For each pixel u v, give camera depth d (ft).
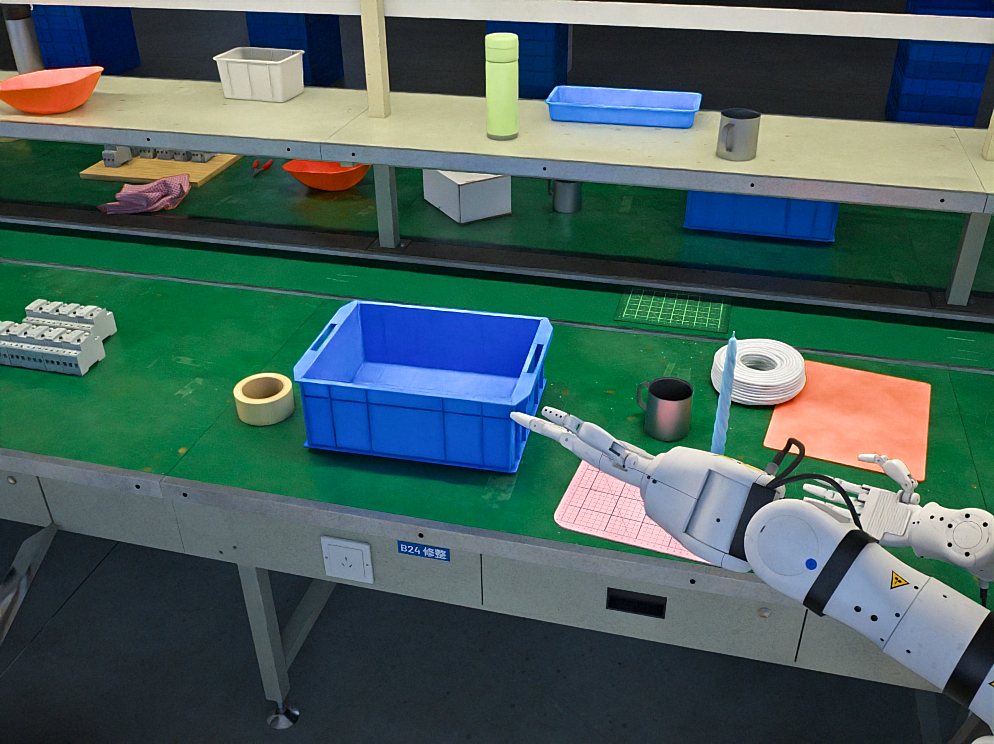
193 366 6.190
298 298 7.012
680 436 5.406
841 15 6.045
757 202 7.743
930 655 2.578
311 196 8.805
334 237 7.877
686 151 6.348
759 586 4.433
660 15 6.331
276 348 6.379
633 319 6.654
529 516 4.864
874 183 5.797
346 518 4.904
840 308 6.775
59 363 6.118
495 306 6.863
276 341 6.462
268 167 9.482
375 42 6.798
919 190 5.691
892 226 8.044
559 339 6.437
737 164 6.116
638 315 6.704
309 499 5.003
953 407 5.671
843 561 2.688
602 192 8.799
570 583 4.815
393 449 5.260
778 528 2.790
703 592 4.618
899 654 2.649
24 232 8.168
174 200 8.740
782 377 5.632
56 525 5.629
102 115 7.270
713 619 4.693
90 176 9.279
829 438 5.401
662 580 4.568
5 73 8.482
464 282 7.207
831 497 4.605
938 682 2.599
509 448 5.051
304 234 7.940
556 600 4.903
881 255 7.543
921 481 5.062
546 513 4.883
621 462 3.125
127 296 7.079
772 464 3.065
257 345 6.418
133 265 7.551
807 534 2.747
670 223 8.148
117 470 5.229
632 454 3.112
